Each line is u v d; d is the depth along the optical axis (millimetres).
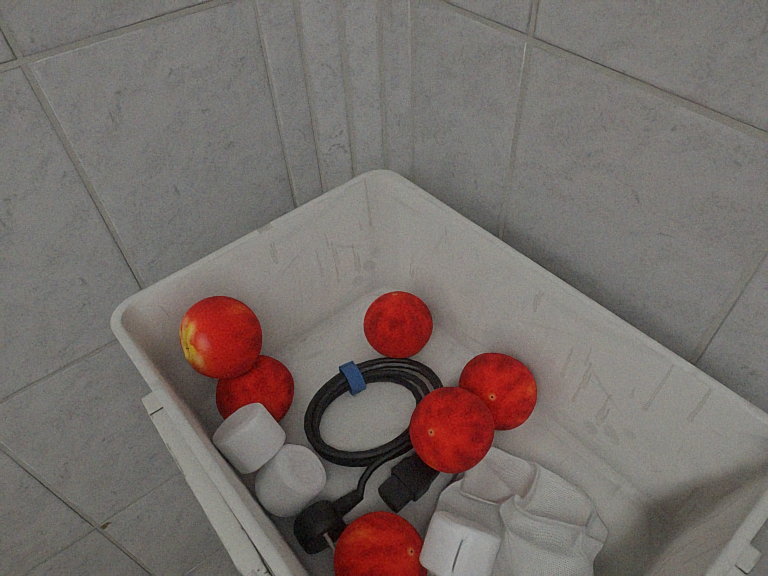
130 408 687
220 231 619
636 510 455
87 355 603
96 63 445
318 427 507
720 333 397
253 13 502
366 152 632
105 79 456
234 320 443
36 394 588
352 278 593
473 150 514
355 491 452
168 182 544
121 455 725
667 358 382
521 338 491
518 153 470
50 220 493
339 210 533
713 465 391
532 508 436
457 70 479
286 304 547
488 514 436
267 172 613
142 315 447
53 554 754
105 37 440
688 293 402
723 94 316
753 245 346
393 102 569
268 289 522
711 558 301
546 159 448
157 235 571
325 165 647
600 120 390
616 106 374
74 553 778
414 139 580
